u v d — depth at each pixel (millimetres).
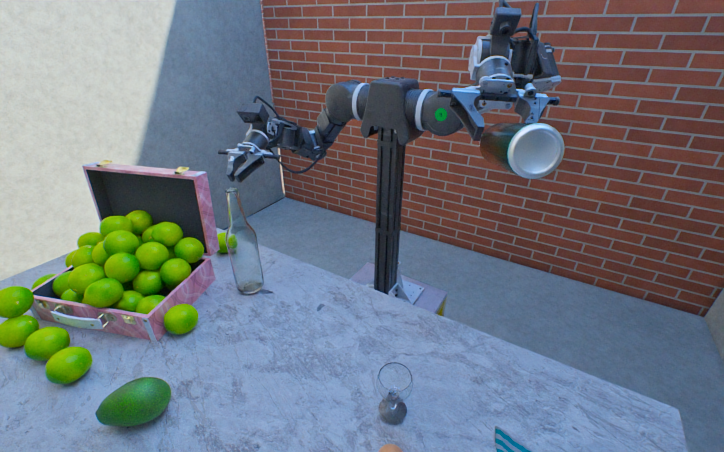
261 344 684
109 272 690
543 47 659
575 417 562
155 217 860
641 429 546
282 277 871
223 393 591
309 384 608
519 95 502
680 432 543
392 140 944
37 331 635
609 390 605
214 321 737
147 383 533
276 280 860
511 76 509
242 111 877
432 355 666
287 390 597
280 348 676
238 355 660
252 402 577
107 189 854
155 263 739
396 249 1158
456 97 496
